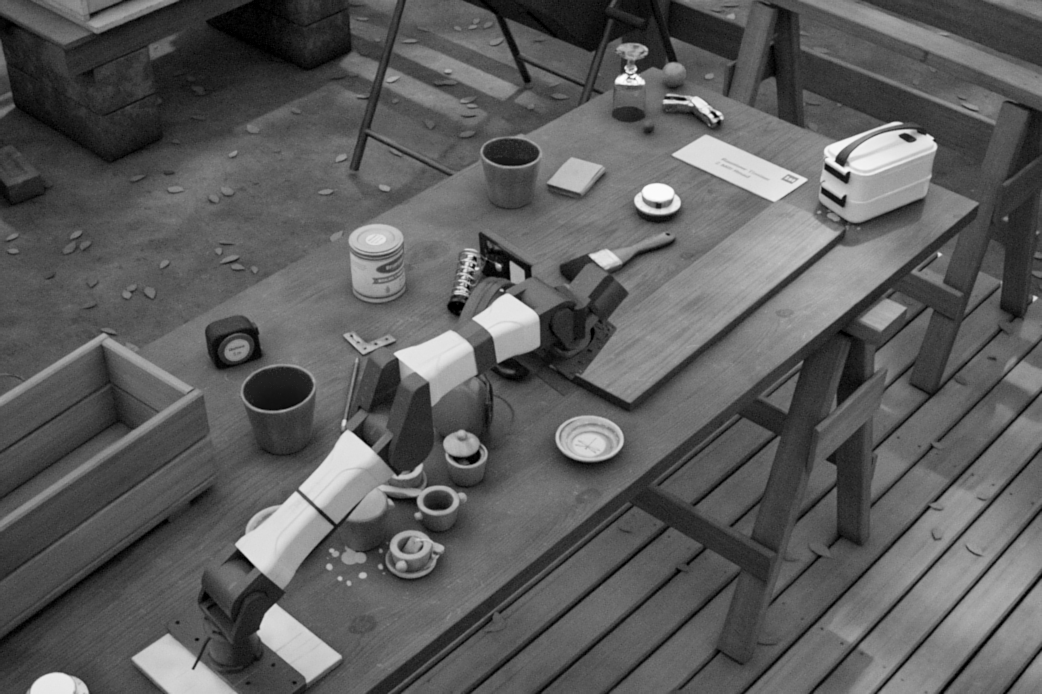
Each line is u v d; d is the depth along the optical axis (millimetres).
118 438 2127
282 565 1766
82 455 2098
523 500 2082
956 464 3281
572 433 2176
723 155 2803
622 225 2622
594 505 2076
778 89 3790
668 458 2166
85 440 2115
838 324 2431
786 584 3005
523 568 1982
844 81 4012
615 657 2850
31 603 1869
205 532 2027
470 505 2074
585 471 2129
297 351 2338
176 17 4194
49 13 4085
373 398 1797
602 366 2285
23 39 4265
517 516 2058
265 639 1863
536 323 1855
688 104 2914
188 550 2000
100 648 1863
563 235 2596
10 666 1836
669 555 3062
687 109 2921
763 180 2736
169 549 2001
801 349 2360
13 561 1813
